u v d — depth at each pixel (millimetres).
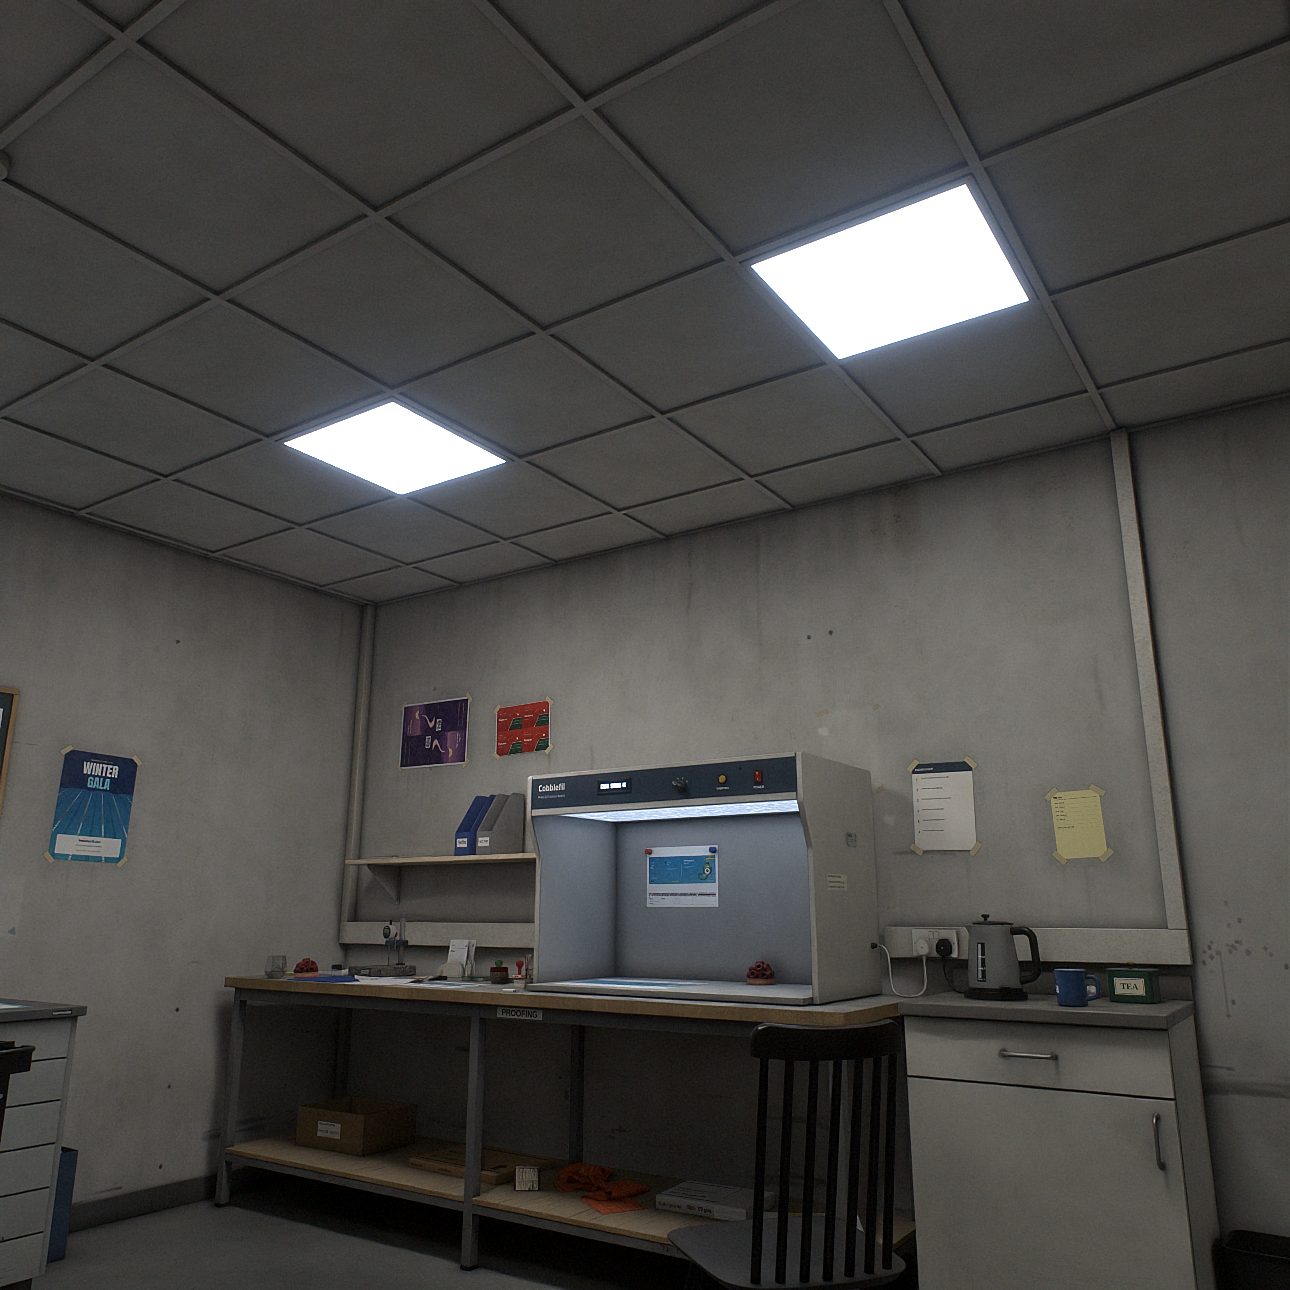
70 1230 3807
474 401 3268
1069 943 3183
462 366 3036
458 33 1898
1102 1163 2618
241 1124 4437
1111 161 2220
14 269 2598
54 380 3133
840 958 3225
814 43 1919
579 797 3631
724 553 4254
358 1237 3757
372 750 5200
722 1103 3765
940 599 3695
